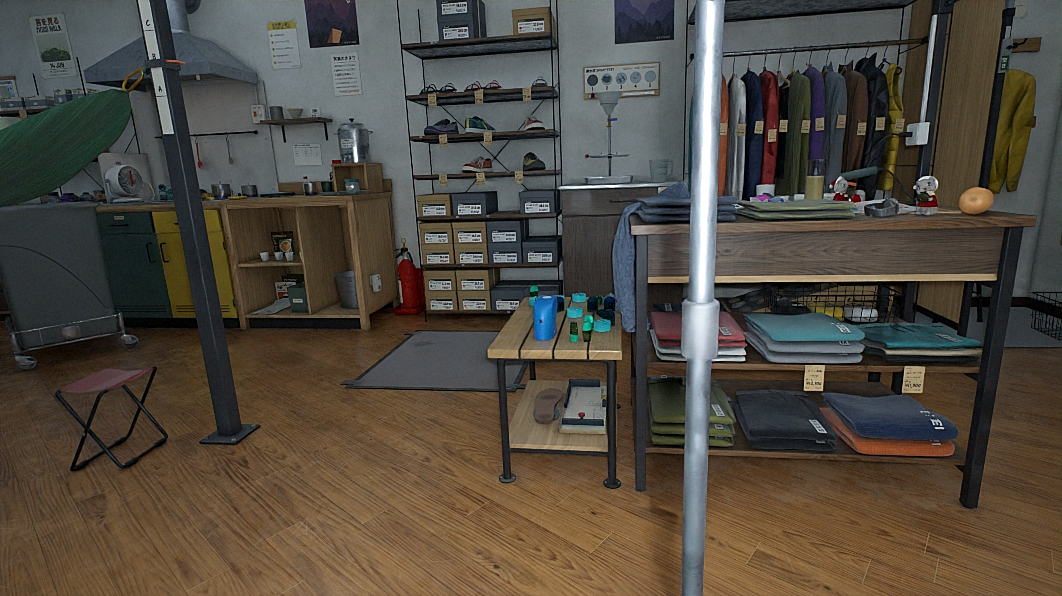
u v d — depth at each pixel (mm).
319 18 3561
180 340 3344
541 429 1761
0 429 2188
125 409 2336
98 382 1864
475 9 3136
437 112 3587
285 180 3861
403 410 2213
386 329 3402
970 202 1314
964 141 2583
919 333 1524
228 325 3584
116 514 1586
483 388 2395
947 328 2956
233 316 3502
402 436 1992
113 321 3153
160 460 1889
